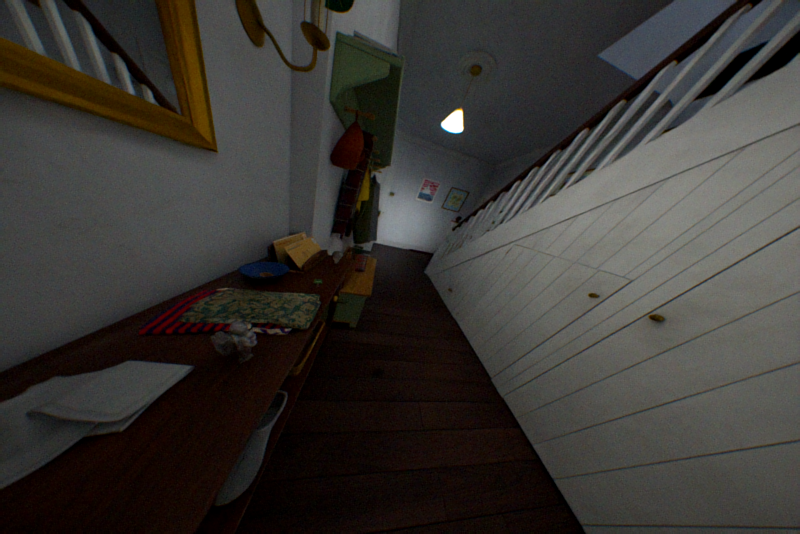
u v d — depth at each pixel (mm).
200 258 405
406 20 1162
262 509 497
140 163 264
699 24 1056
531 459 770
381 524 521
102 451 160
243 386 234
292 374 705
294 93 524
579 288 824
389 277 2337
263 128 465
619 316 676
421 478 632
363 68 528
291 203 705
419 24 1186
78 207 222
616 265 728
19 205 186
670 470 492
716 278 513
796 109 475
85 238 235
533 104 1619
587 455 646
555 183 1114
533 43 1125
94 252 247
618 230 755
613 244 757
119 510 136
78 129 206
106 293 271
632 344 624
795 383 389
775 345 418
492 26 1089
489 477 680
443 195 3612
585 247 853
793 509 360
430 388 972
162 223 313
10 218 184
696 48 713
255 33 358
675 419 507
